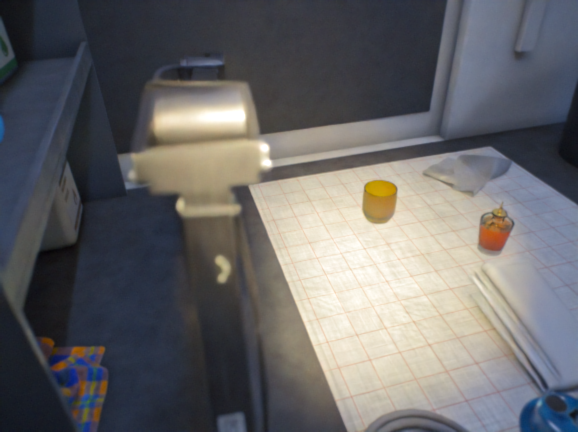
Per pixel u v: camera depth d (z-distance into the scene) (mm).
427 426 643
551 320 766
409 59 1322
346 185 1232
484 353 768
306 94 1298
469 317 835
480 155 1235
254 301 364
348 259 979
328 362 762
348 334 810
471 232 1044
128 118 1203
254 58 1204
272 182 1257
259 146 297
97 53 1099
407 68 1336
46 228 993
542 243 1004
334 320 838
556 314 774
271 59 1217
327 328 823
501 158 1214
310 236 1050
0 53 858
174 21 1105
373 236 1043
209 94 358
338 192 1204
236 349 324
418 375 737
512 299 786
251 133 311
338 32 1225
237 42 1171
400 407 691
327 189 1218
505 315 782
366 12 1216
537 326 747
